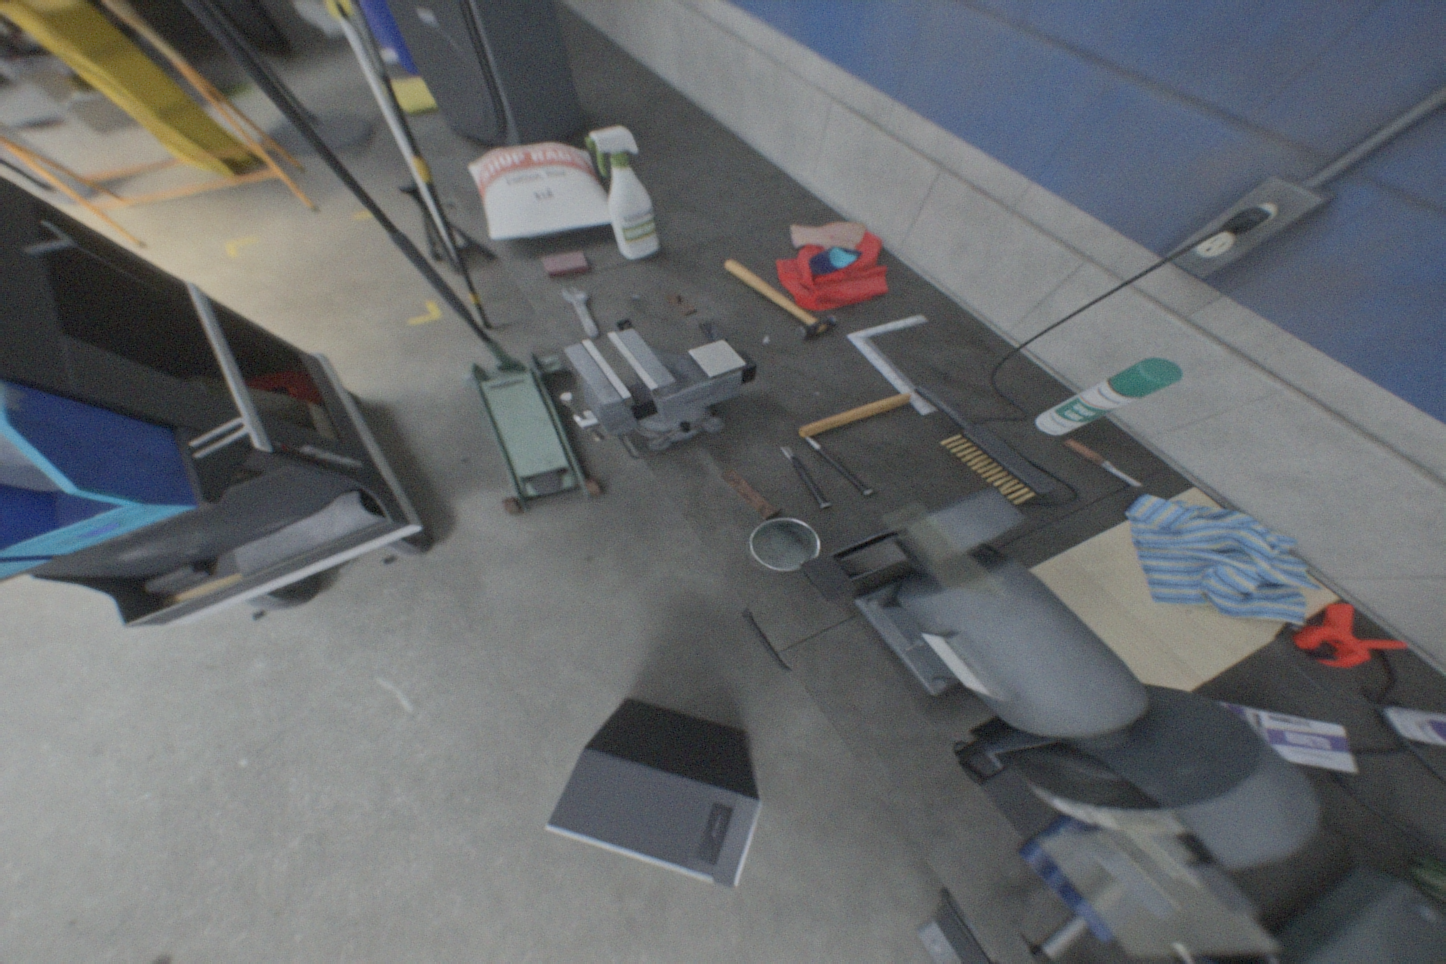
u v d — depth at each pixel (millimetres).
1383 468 534
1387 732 555
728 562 641
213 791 1148
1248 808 292
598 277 909
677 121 1191
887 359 818
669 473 705
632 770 831
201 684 1260
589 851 1104
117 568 1013
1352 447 546
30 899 1048
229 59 2958
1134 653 590
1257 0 423
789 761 1197
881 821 1140
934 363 818
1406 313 455
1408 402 488
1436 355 455
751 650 1324
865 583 630
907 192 861
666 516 1515
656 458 718
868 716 554
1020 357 828
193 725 1214
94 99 2401
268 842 1102
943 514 387
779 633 597
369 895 1060
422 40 917
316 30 3177
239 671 1277
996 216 745
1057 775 398
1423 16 363
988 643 394
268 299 1954
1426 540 539
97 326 1096
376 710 1237
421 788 1157
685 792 817
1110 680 364
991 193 730
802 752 1207
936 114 731
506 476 1575
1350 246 460
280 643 1312
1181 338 628
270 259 2072
